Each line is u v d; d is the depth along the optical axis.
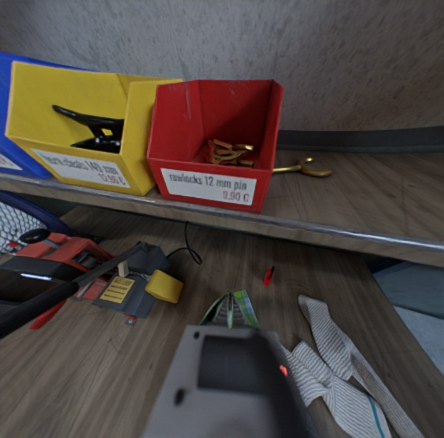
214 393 0.087
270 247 0.576
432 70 0.244
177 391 0.087
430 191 0.219
